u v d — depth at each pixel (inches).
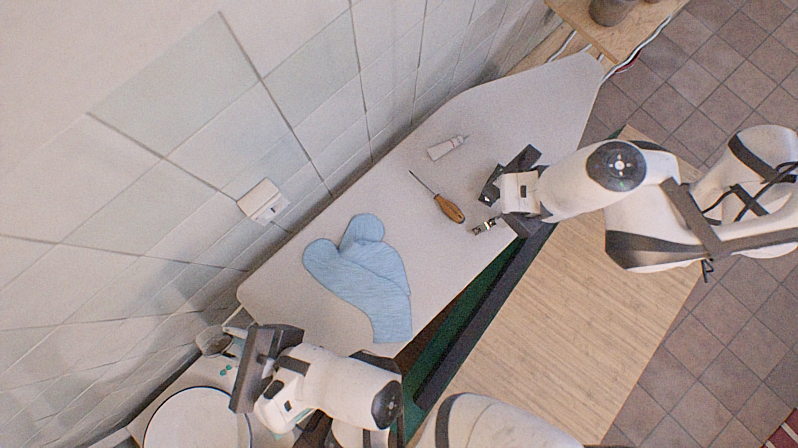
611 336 39.39
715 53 79.39
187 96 16.47
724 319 69.45
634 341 39.29
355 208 37.96
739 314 69.62
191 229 25.42
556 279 40.47
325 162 33.44
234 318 52.54
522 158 26.02
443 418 18.51
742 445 65.59
